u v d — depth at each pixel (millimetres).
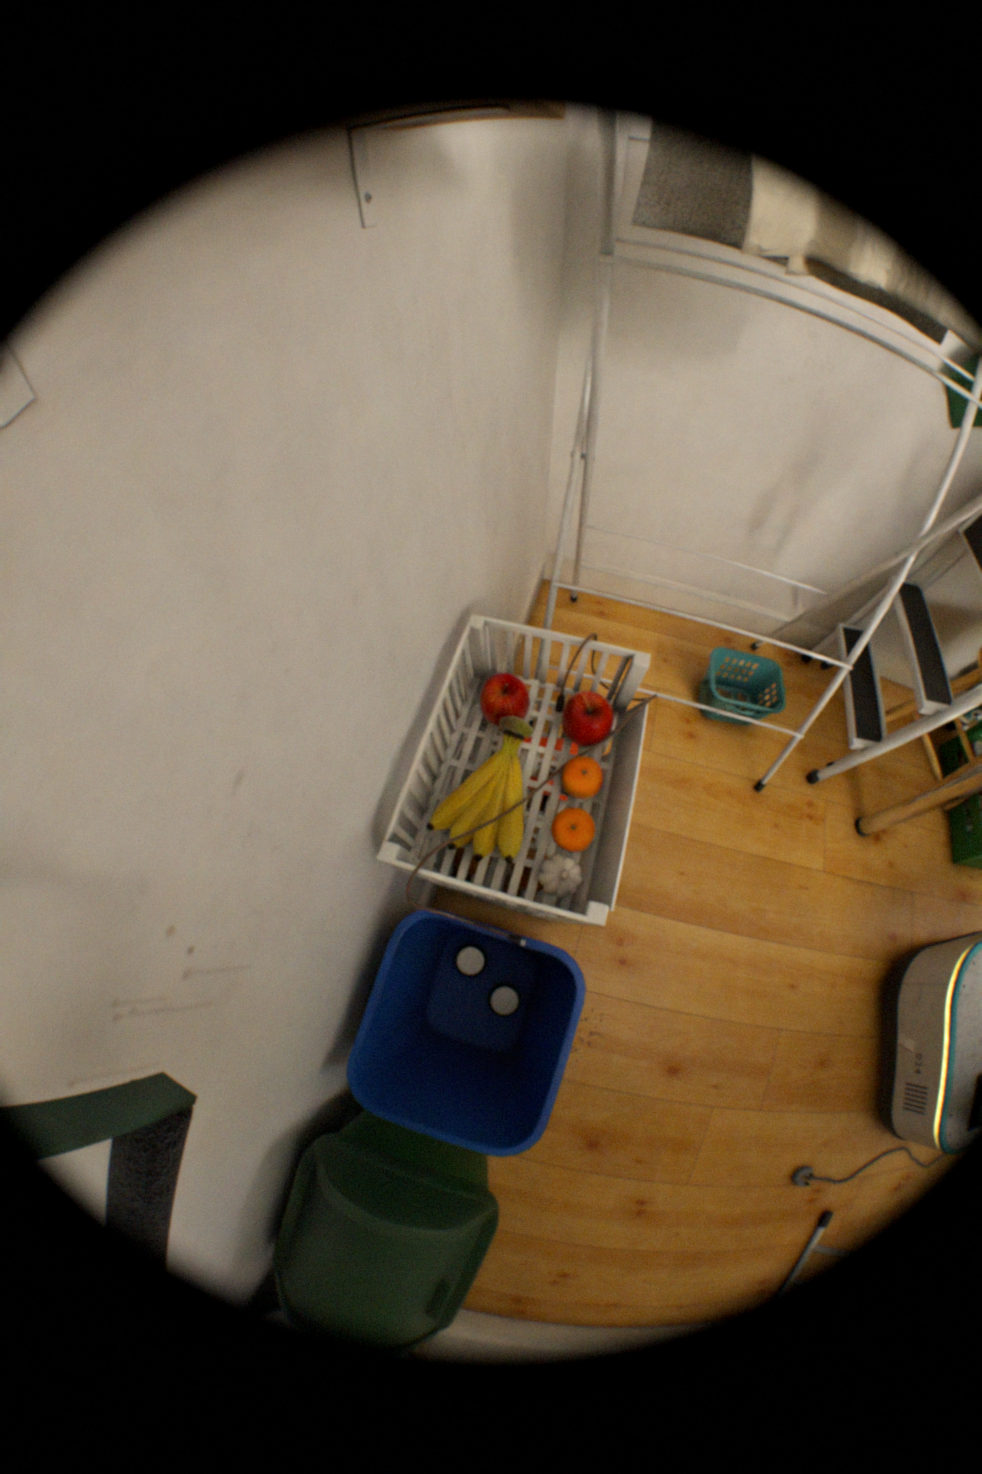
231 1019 260
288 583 233
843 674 689
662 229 191
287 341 159
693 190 154
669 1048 731
